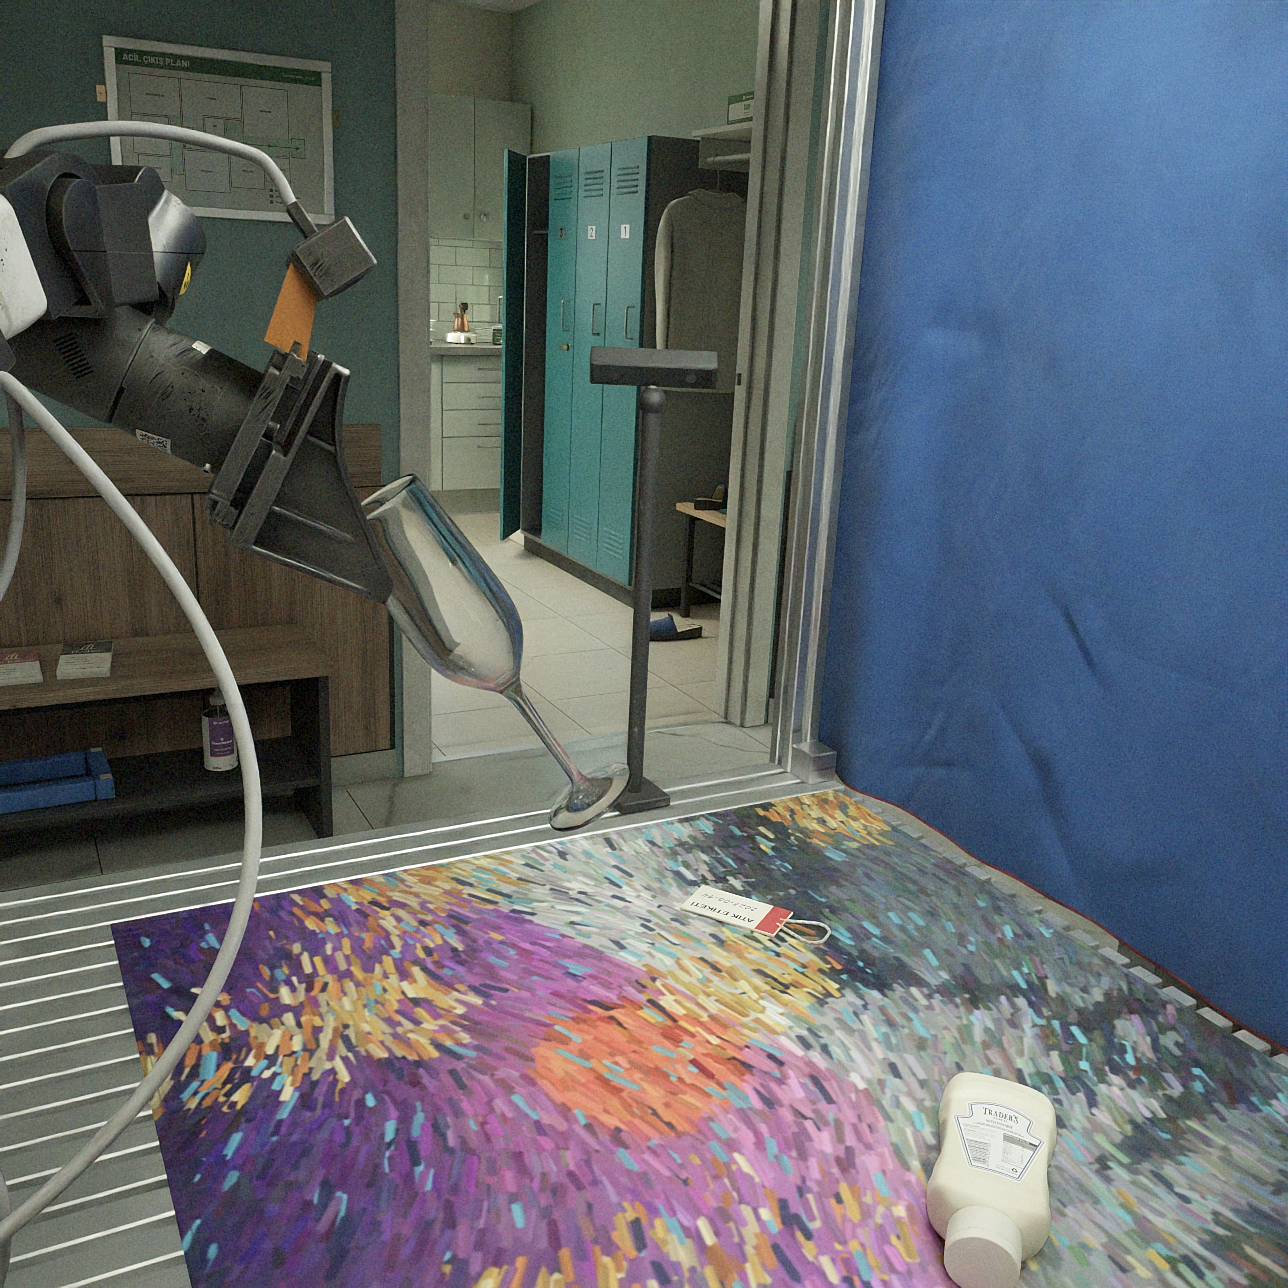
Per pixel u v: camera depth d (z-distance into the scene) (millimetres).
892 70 1235
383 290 2893
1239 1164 808
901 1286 696
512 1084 854
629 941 1045
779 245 3337
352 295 2863
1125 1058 916
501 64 6730
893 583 1299
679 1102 843
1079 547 1080
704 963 1017
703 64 5027
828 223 1262
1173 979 1199
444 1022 920
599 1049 897
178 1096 826
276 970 978
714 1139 808
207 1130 795
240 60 2613
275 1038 892
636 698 1288
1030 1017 962
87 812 2584
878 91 1260
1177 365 978
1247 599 936
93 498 2720
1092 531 1066
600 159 4823
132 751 2910
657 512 4922
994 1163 733
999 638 1171
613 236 4786
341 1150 782
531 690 3976
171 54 2557
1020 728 1162
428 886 1122
